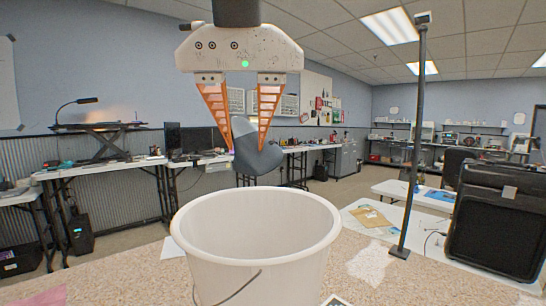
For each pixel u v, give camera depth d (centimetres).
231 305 24.0
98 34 181.1
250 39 19.6
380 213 144.1
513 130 411.3
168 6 205.9
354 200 349.1
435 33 255.4
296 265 23.4
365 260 58.9
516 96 396.0
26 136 152.0
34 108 155.0
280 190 45.8
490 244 75.0
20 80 143.3
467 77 451.0
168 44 235.2
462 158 235.6
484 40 250.0
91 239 183.7
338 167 479.7
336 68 489.8
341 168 477.7
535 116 372.5
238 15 17.3
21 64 141.4
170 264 55.6
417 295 43.5
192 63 21.0
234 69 21.9
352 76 562.2
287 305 25.0
